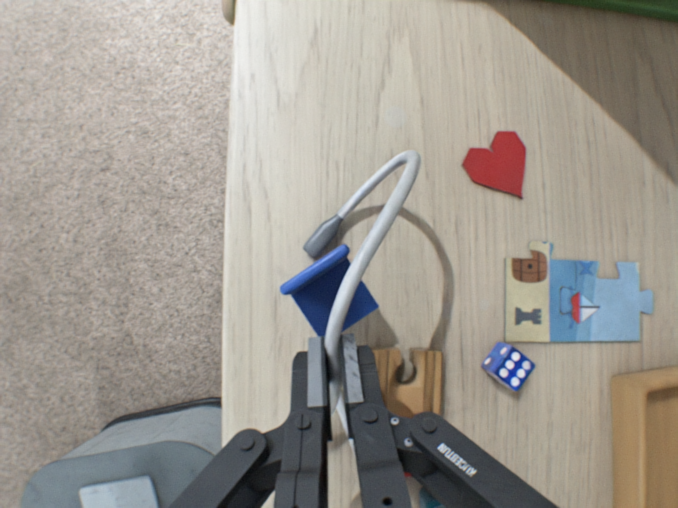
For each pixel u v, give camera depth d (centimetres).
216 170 104.2
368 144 23.3
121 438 77.8
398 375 22.2
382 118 23.5
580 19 24.5
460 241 22.9
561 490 21.8
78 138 104.2
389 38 24.0
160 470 68.7
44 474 67.9
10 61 105.8
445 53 24.0
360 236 22.8
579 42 24.3
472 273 22.8
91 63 106.2
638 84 24.2
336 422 21.9
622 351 22.6
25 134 103.9
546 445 22.0
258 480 12.1
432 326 22.5
